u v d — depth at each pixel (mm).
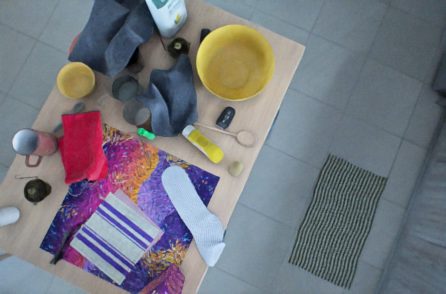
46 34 1780
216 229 774
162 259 768
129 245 768
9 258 1627
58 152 800
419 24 1806
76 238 769
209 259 765
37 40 1775
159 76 768
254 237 1650
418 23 1807
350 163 1692
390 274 1583
